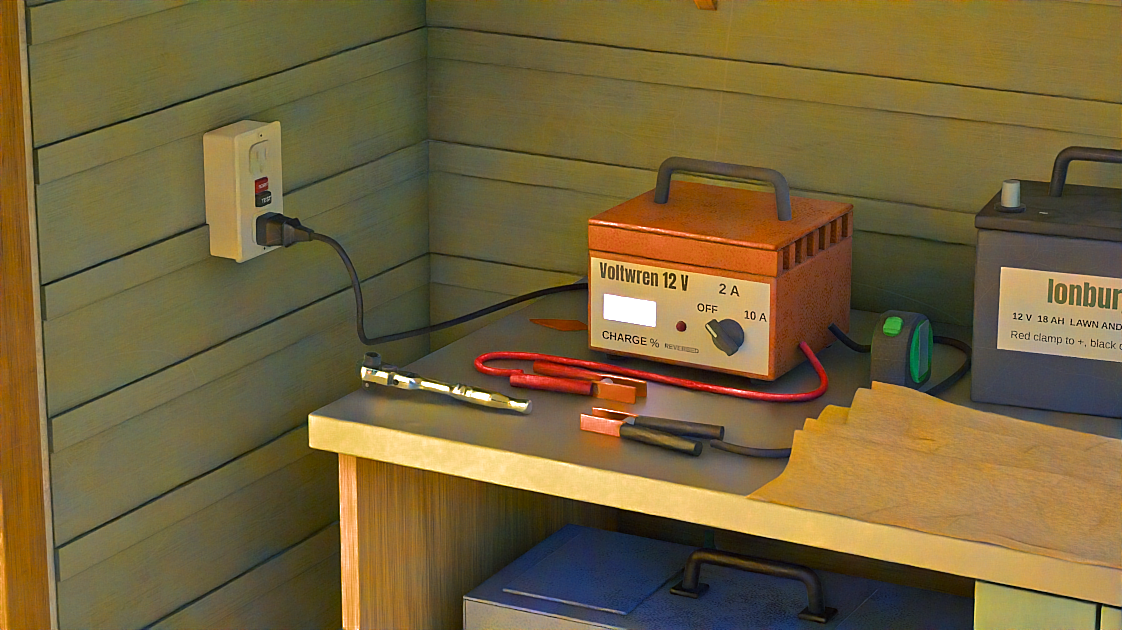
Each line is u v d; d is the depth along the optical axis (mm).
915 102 2586
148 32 2437
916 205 2614
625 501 2240
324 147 2698
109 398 2456
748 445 2299
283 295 2673
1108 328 2342
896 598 2483
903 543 2129
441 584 2553
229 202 2531
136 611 2541
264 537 2703
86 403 2432
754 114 2673
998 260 2360
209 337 2579
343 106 2717
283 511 2726
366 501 2421
